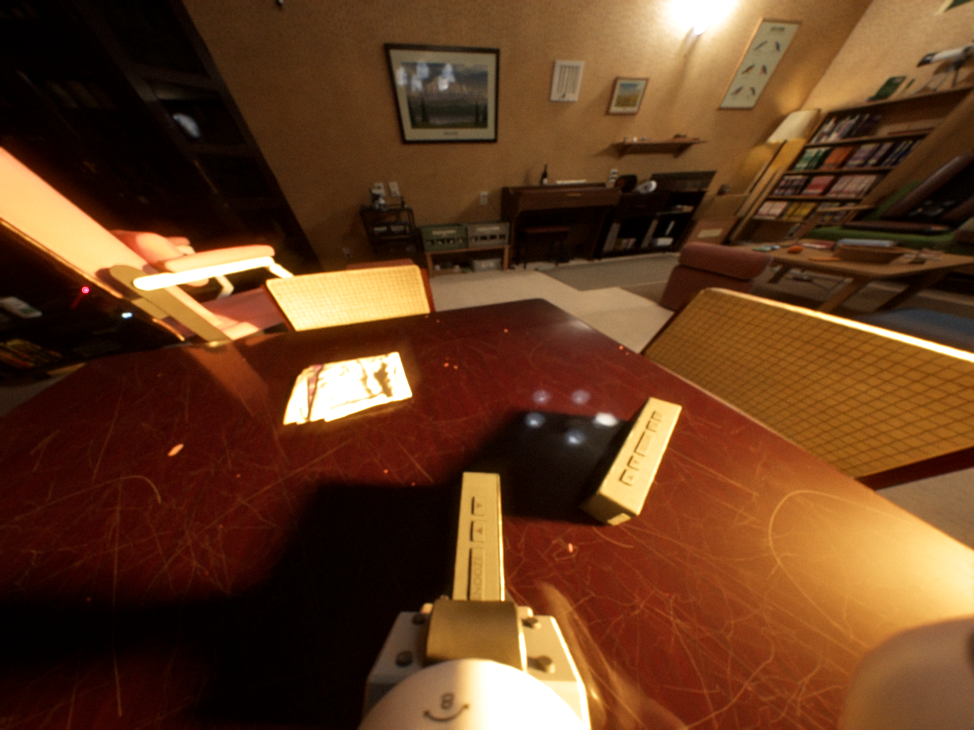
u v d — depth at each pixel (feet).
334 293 2.454
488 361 1.473
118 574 0.695
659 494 0.818
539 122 7.003
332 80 5.630
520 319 1.915
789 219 8.680
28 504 0.868
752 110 8.002
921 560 0.656
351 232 7.929
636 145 7.952
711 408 1.112
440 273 8.678
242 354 1.641
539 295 6.856
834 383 1.271
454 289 7.515
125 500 0.867
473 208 8.231
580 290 7.011
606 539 0.721
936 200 6.297
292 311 2.442
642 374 1.323
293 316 2.472
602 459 0.928
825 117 7.454
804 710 0.480
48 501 0.874
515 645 0.314
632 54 6.432
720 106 7.666
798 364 1.377
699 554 0.684
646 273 8.049
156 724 0.494
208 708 0.507
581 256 9.970
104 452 1.037
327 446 1.021
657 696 0.499
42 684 0.540
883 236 6.202
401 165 6.999
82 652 0.577
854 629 0.562
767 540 0.704
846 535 0.707
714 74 7.113
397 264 6.913
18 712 0.512
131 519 0.814
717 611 0.593
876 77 6.983
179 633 0.596
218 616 0.618
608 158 8.063
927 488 2.381
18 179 1.572
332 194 7.120
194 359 1.612
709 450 0.942
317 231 7.697
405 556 0.705
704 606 0.601
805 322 1.342
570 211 8.519
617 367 1.380
